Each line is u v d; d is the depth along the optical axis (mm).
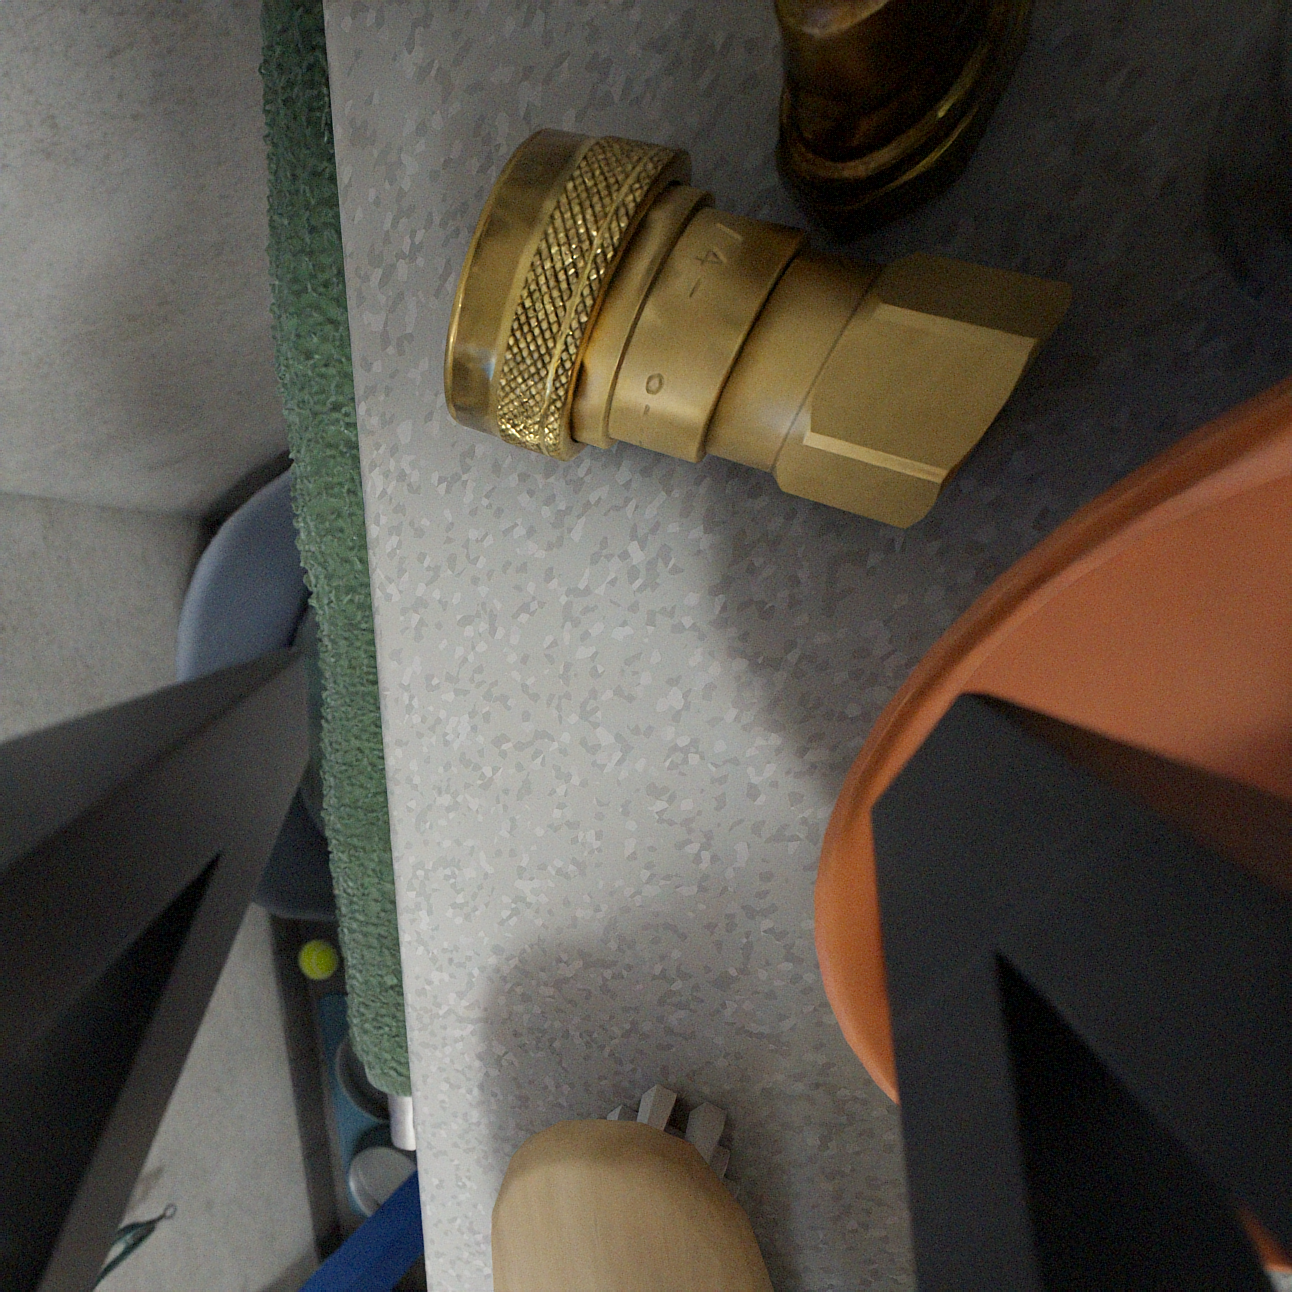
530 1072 164
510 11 104
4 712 860
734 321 86
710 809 125
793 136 83
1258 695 85
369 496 139
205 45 346
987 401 79
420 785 154
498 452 124
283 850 1139
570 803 138
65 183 412
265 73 197
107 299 520
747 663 115
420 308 123
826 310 83
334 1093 1421
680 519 113
